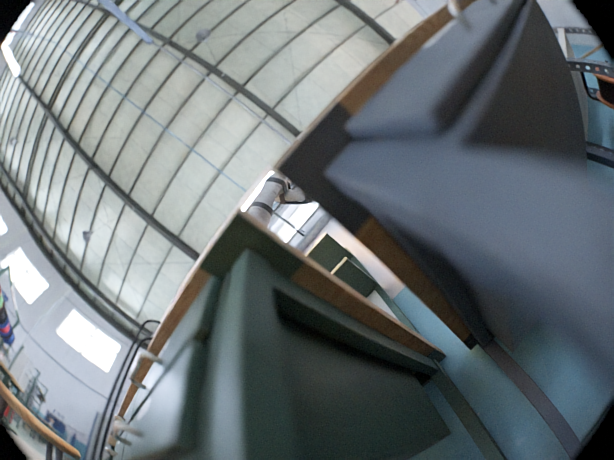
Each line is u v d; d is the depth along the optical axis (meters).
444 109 0.084
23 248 5.036
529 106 0.078
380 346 0.350
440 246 0.093
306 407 0.170
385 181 0.114
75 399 3.564
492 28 0.065
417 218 0.089
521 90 0.073
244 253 0.278
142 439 0.118
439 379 0.452
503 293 0.058
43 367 3.067
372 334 0.360
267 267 0.278
